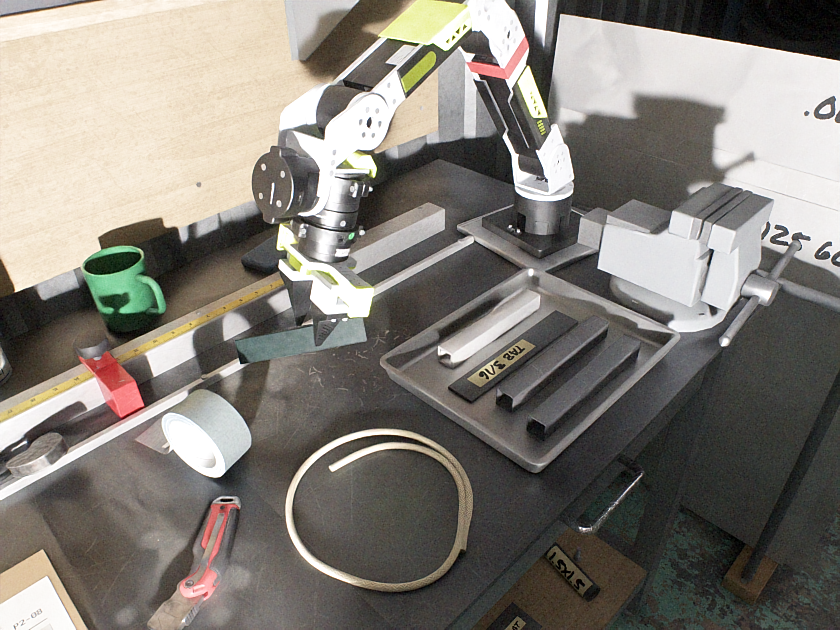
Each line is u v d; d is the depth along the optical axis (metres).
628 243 0.900
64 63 0.822
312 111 0.651
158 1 0.650
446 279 0.991
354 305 0.650
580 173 1.539
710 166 1.317
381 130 0.653
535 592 1.317
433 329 0.841
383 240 1.020
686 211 0.803
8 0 0.566
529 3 1.528
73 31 0.814
